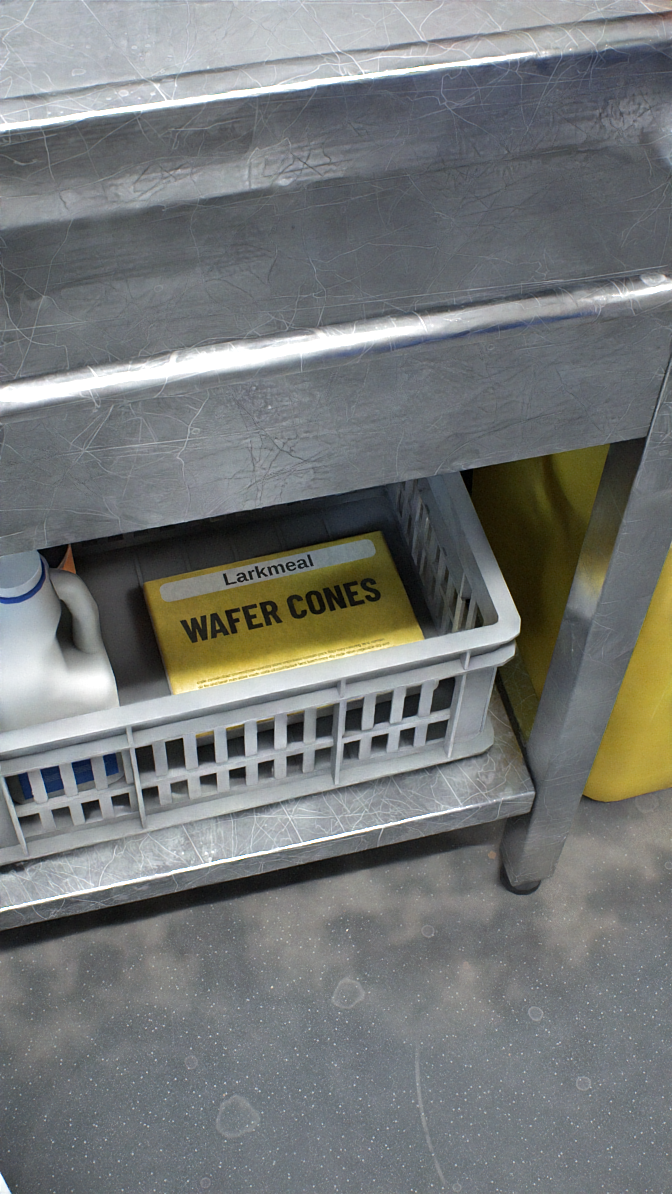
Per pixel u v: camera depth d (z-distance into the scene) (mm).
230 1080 1231
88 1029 1251
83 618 1025
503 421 779
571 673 1030
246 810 1151
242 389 709
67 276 626
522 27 574
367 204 636
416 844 1356
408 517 1259
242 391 710
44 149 537
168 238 623
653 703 1216
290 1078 1234
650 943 1309
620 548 903
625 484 866
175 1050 1244
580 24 573
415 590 1259
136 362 568
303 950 1297
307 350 577
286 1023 1260
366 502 1309
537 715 1128
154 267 634
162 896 1320
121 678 1202
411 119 568
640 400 794
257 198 618
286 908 1318
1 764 1010
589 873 1345
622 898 1332
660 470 848
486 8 580
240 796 1144
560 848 1261
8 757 1010
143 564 1265
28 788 1103
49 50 557
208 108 541
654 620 1108
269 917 1313
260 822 1146
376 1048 1250
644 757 1308
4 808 1066
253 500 779
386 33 569
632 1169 1199
